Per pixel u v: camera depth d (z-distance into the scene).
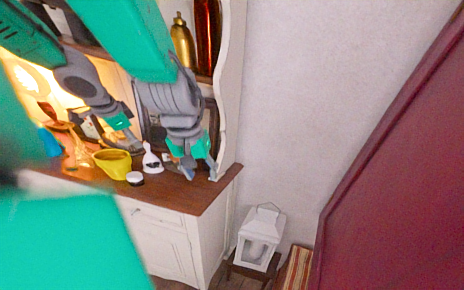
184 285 1.429
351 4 0.518
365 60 0.578
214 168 0.469
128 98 0.821
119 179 0.715
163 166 0.825
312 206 1.038
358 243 0.485
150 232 0.883
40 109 0.951
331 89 0.645
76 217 0.056
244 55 0.642
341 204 0.764
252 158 0.919
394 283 0.296
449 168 0.293
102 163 0.641
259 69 0.658
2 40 0.343
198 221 0.723
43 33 0.355
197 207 0.664
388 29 0.530
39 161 0.069
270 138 0.823
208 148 0.426
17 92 0.069
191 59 0.566
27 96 0.903
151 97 0.301
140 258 0.079
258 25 0.586
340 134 0.738
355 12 0.524
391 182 0.442
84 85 0.418
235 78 0.623
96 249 0.061
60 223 0.052
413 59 0.555
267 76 0.666
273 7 0.555
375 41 0.549
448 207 0.266
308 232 1.200
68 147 0.837
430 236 0.275
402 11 0.507
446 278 0.218
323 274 0.650
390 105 0.626
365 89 0.623
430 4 0.492
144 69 0.252
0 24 0.326
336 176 0.872
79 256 0.056
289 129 0.775
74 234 0.055
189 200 0.685
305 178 0.923
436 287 0.225
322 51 0.587
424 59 0.527
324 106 0.685
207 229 0.869
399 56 0.557
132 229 0.910
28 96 0.906
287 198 1.044
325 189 0.938
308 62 0.612
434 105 0.404
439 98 0.398
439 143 0.338
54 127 0.901
